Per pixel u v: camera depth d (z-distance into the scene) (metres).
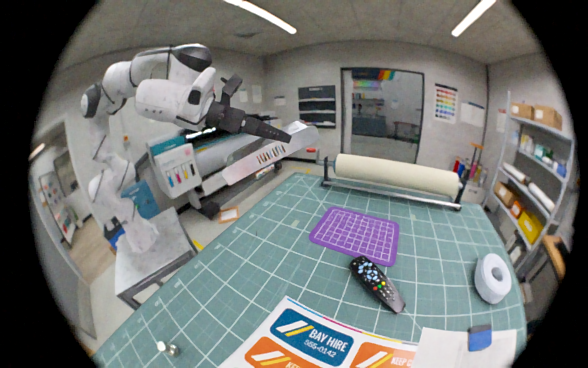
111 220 0.940
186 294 0.295
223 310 0.279
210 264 0.406
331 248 0.466
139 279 0.299
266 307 0.302
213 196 2.544
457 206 0.514
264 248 0.479
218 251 0.458
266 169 2.781
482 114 1.481
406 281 0.322
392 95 5.851
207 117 0.248
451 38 0.922
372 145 5.148
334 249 0.462
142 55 0.156
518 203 0.611
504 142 0.852
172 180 1.365
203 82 0.183
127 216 0.362
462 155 2.054
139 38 0.580
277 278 0.380
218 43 1.728
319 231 0.538
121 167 0.333
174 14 0.589
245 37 1.775
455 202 0.560
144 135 1.339
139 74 0.187
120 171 0.330
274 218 0.617
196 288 0.321
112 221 0.954
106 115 0.210
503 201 0.894
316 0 0.969
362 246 0.460
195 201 1.923
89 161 0.615
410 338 0.181
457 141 2.019
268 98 3.440
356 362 0.166
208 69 0.194
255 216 0.631
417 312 0.233
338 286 0.349
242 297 0.321
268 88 3.315
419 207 0.603
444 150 2.237
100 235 1.198
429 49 1.525
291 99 3.222
